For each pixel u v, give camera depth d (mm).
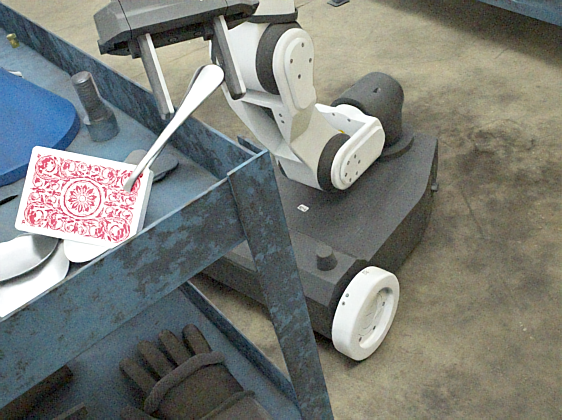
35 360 360
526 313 1307
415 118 1964
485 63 2149
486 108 1933
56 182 432
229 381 728
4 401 358
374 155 1423
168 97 435
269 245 447
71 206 430
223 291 1527
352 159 1346
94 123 567
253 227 428
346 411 1208
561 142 1731
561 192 1574
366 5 2739
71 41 3085
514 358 1229
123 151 557
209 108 2273
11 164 545
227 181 398
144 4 419
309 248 1313
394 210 1388
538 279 1371
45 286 428
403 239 1396
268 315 1438
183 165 520
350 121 1421
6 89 556
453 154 1782
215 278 1474
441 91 2061
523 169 1672
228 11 444
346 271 1213
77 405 736
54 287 347
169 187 499
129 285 382
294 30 1067
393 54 2330
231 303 1490
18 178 551
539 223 1504
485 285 1386
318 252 1216
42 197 431
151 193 497
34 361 360
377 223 1365
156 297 401
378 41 2439
